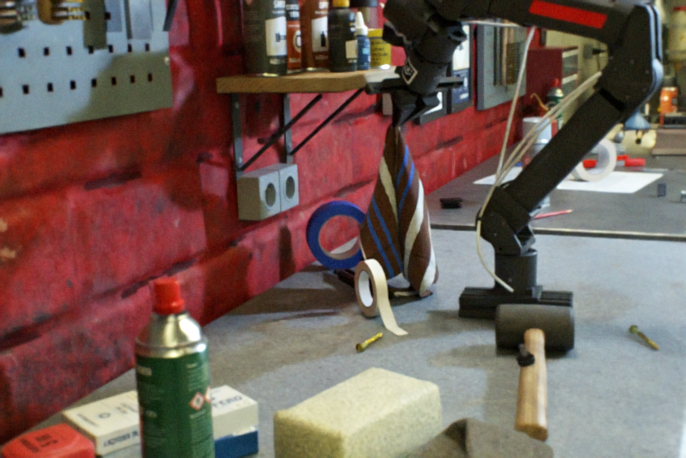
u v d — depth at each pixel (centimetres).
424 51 131.5
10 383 103.3
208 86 138.5
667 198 217.9
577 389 107.8
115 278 119.6
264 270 157.7
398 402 90.4
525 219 128.5
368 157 201.1
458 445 90.8
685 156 281.4
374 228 143.5
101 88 110.9
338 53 139.9
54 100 103.4
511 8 124.3
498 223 129.4
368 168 201.6
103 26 110.8
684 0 415.5
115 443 96.0
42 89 101.6
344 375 114.3
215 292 142.5
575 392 106.9
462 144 273.5
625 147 306.1
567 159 125.0
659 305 138.1
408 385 94.2
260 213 145.7
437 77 134.8
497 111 311.7
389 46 150.8
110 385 114.0
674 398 104.6
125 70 115.1
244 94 148.3
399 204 144.3
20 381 104.8
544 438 93.2
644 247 172.7
